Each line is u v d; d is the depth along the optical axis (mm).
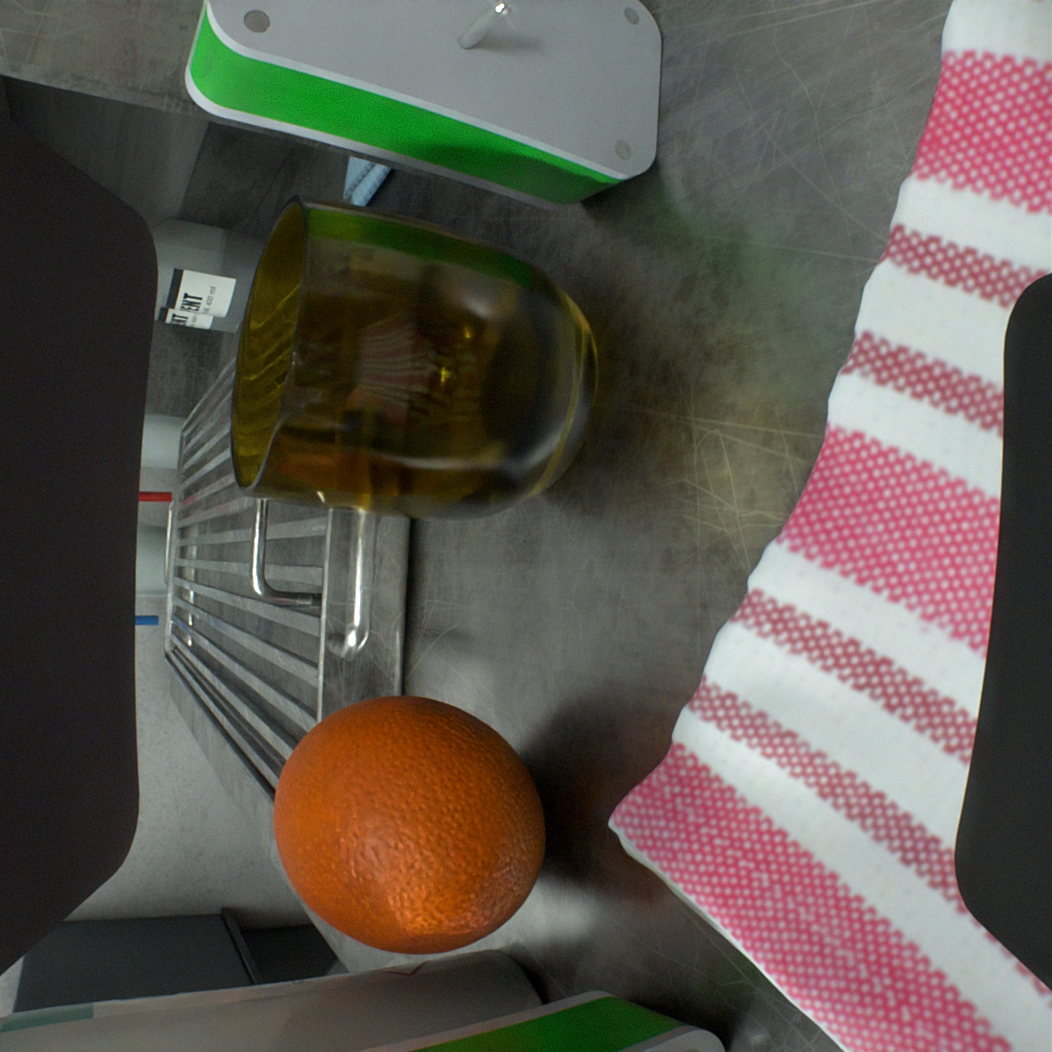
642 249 192
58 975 788
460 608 261
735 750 119
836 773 108
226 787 614
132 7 226
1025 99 86
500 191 203
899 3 124
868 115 131
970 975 86
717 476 163
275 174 678
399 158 186
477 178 196
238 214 762
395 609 293
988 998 83
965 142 93
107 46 221
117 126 606
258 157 645
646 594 180
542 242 236
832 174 140
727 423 162
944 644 101
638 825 124
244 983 855
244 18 134
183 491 797
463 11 158
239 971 884
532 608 222
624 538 189
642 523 183
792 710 114
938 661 101
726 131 167
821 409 140
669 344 180
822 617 111
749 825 115
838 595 110
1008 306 94
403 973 194
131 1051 141
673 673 169
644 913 166
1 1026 140
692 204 176
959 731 98
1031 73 85
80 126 599
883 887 99
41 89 537
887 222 128
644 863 132
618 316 199
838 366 137
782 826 112
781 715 114
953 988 87
